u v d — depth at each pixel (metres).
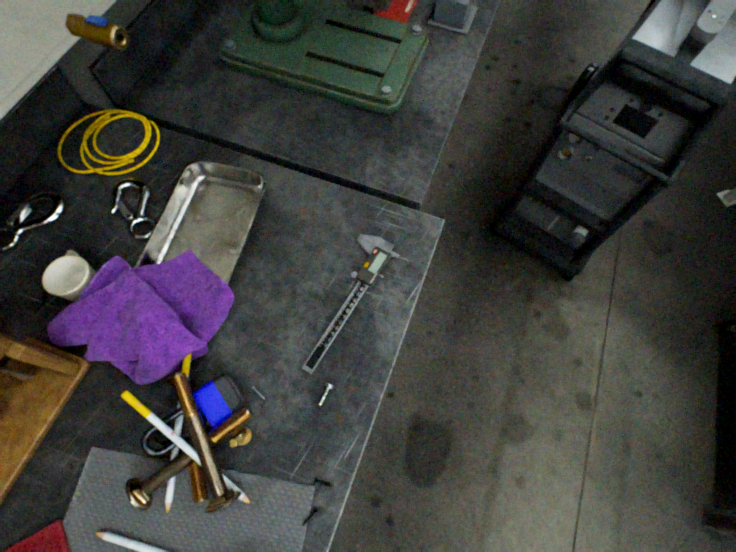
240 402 0.528
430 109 0.840
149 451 0.491
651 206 1.780
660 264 1.670
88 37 0.457
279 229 0.664
